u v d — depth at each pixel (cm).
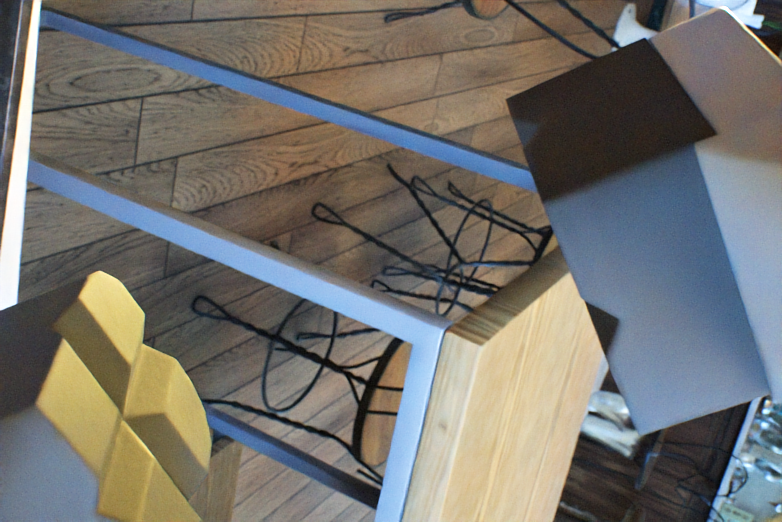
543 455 120.7
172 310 223.1
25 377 6.2
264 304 258.6
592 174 5.4
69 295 6.9
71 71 172.1
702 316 5.8
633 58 6.3
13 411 5.9
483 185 373.2
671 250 5.5
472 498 97.2
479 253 395.8
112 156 188.6
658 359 5.9
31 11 57.1
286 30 225.0
